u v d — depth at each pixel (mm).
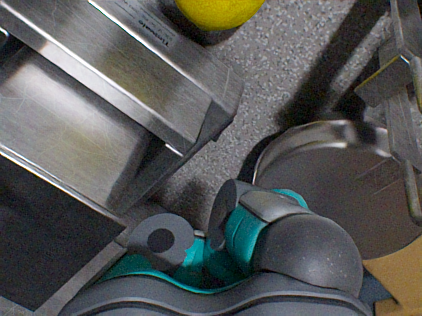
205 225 564
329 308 97
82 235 283
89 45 311
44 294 334
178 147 330
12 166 255
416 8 301
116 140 312
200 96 358
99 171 290
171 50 367
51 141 280
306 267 102
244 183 146
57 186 260
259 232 118
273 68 411
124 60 325
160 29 372
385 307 696
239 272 144
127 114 320
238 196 139
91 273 455
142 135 330
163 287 105
